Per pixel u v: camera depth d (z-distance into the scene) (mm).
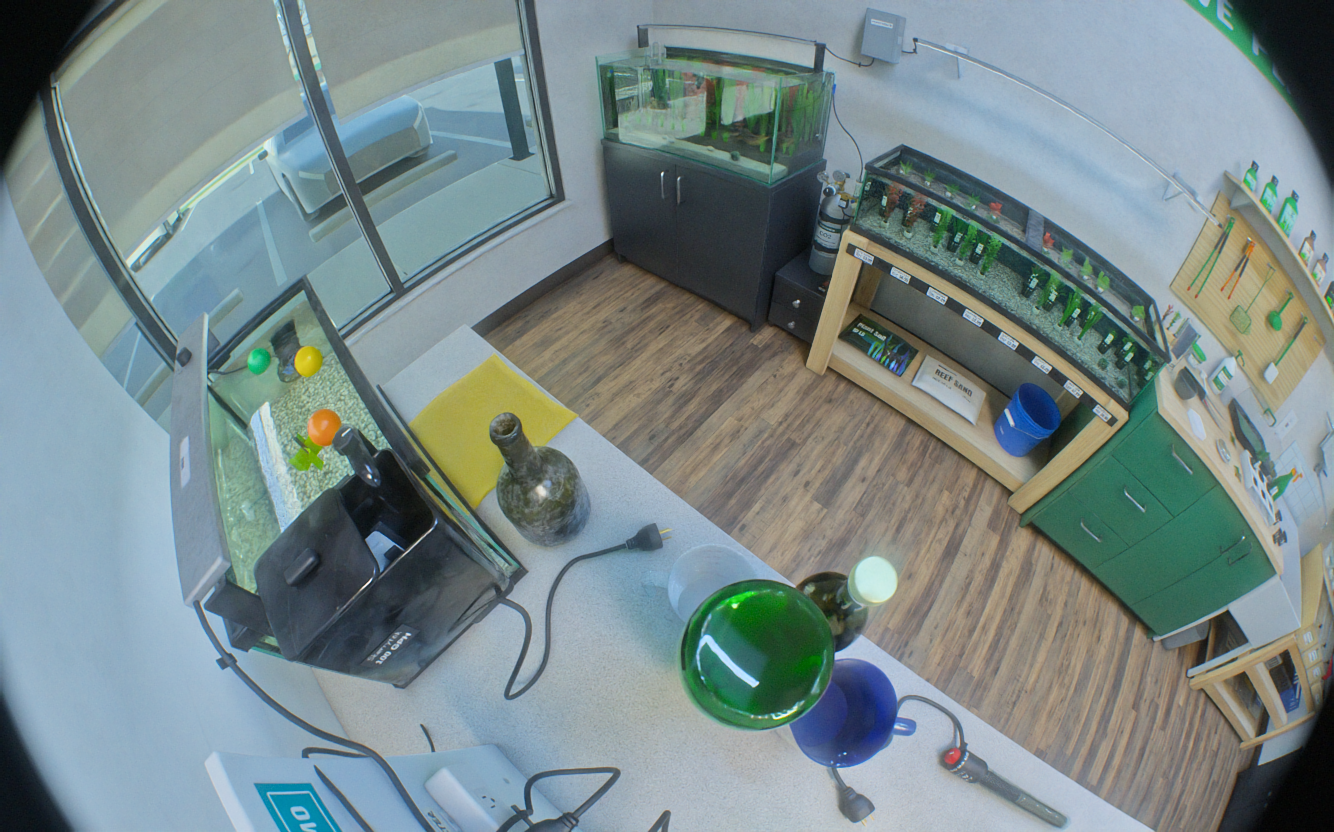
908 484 1609
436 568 260
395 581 233
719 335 2092
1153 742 720
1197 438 629
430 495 287
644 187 1874
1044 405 1428
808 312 1863
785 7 1200
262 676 352
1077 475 1142
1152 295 884
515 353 2075
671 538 602
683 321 2154
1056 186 996
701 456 1719
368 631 232
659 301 2248
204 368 323
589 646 520
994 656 1185
